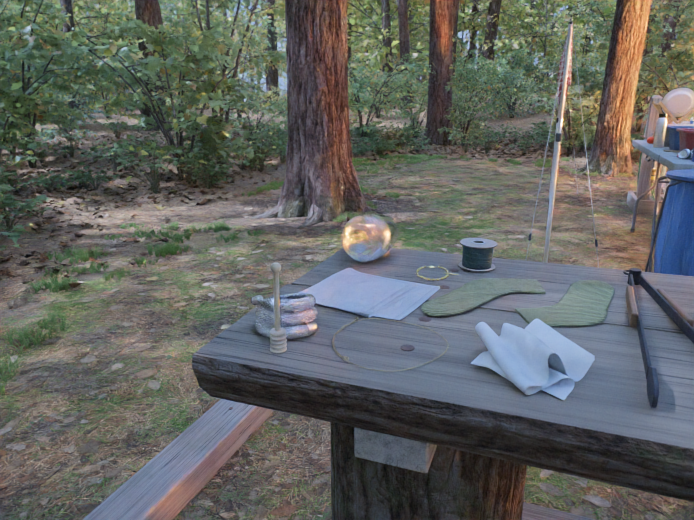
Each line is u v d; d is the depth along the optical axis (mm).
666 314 752
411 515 735
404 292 833
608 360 621
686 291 841
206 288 3175
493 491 727
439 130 12463
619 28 7235
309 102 4820
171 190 6445
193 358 639
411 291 837
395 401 554
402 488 729
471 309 767
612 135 7614
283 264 3624
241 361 622
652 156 3502
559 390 551
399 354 637
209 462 1562
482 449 548
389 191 6162
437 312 746
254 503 1481
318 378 584
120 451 1700
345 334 692
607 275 919
